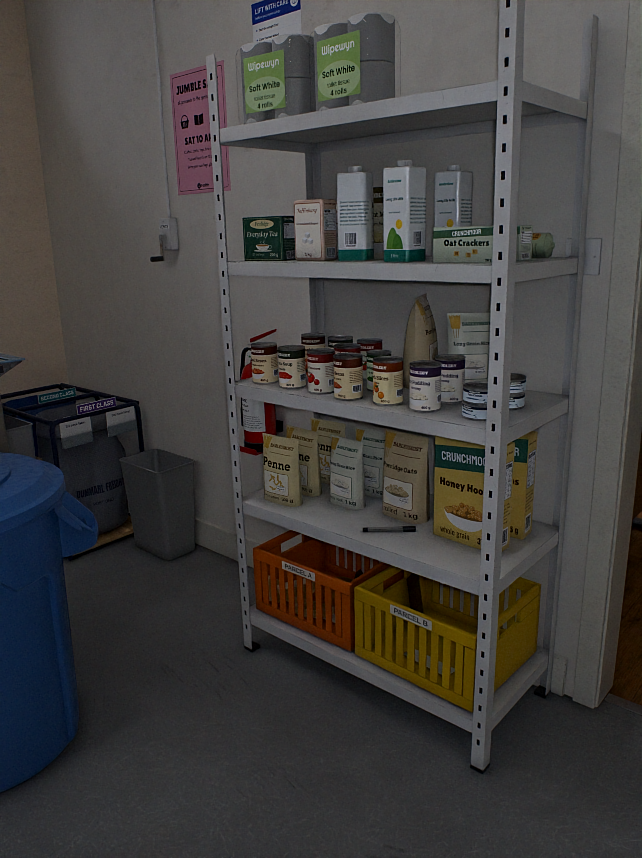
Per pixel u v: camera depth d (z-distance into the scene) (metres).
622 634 2.223
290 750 1.767
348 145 1.984
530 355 1.788
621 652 2.128
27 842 1.501
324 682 2.036
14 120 3.027
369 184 1.630
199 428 2.805
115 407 2.876
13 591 1.549
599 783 1.623
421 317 1.780
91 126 2.834
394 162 1.925
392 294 2.032
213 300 2.569
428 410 1.592
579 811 1.546
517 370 1.822
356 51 1.516
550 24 1.565
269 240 1.810
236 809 1.585
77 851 1.477
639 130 1.481
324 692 1.991
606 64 1.507
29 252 3.182
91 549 2.949
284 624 2.092
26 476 1.661
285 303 2.327
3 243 3.084
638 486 2.354
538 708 1.893
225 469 2.752
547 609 1.899
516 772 1.669
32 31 2.971
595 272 1.622
